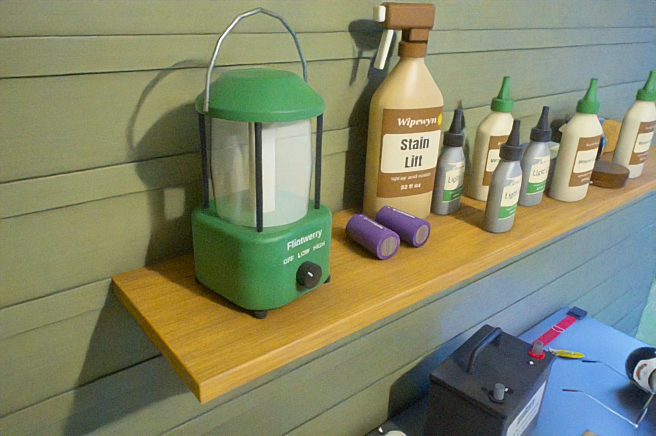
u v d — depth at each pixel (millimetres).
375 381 899
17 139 428
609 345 1192
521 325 1219
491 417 779
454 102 779
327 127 637
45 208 457
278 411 759
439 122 640
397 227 605
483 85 811
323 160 651
